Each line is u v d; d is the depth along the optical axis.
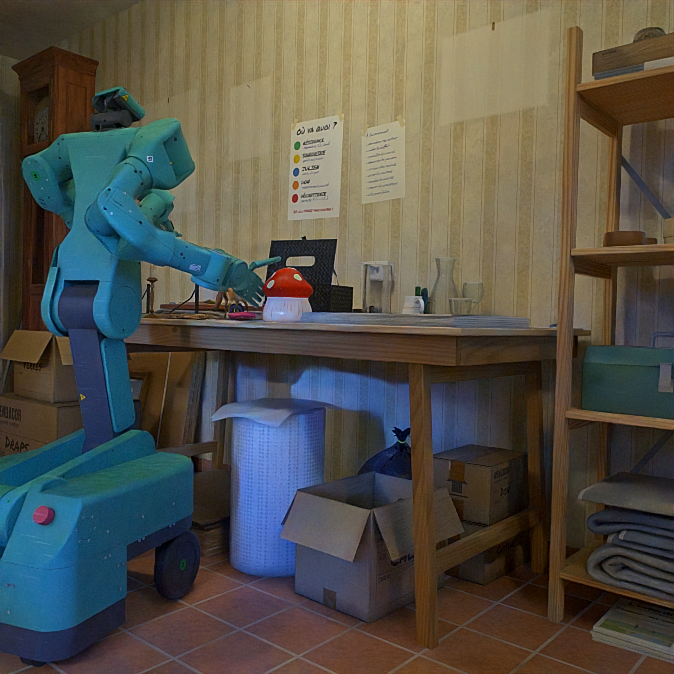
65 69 3.798
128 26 3.772
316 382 2.865
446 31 2.450
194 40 3.392
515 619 1.784
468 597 1.920
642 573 1.637
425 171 2.510
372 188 2.668
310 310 1.952
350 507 1.768
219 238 3.272
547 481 2.209
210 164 3.314
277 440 2.015
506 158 2.299
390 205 2.613
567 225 1.742
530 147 2.243
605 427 2.012
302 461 2.043
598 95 1.754
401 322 1.640
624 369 1.703
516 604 1.880
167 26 3.538
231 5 3.210
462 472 2.048
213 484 2.674
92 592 1.494
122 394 1.886
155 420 3.401
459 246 2.418
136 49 3.722
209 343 2.091
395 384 2.601
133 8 3.740
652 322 1.999
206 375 3.339
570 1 2.155
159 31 3.584
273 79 3.028
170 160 1.739
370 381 2.679
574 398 2.150
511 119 2.287
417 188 2.533
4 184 4.550
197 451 3.030
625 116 1.923
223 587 1.947
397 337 1.632
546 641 1.664
